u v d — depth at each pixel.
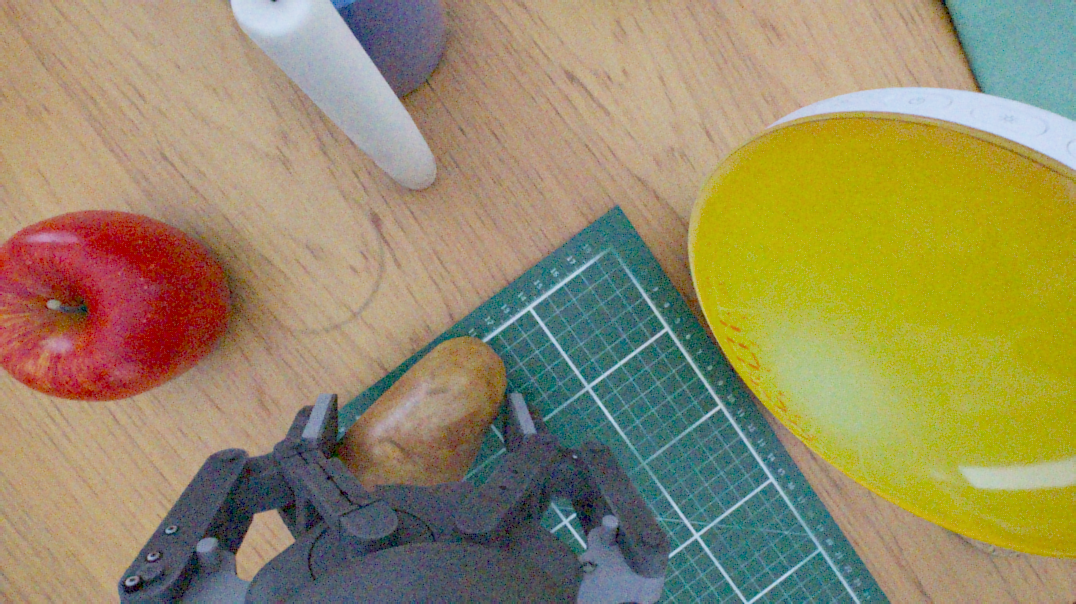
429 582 0.092
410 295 0.250
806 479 0.270
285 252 0.245
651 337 0.258
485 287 0.253
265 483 0.163
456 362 0.214
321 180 0.244
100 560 0.248
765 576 0.272
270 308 0.246
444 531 0.141
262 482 0.162
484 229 0.251
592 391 0.258
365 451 0.197
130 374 0.186
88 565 0.247
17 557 0.245
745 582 0.271
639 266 0.255
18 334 0.176
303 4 0.087
